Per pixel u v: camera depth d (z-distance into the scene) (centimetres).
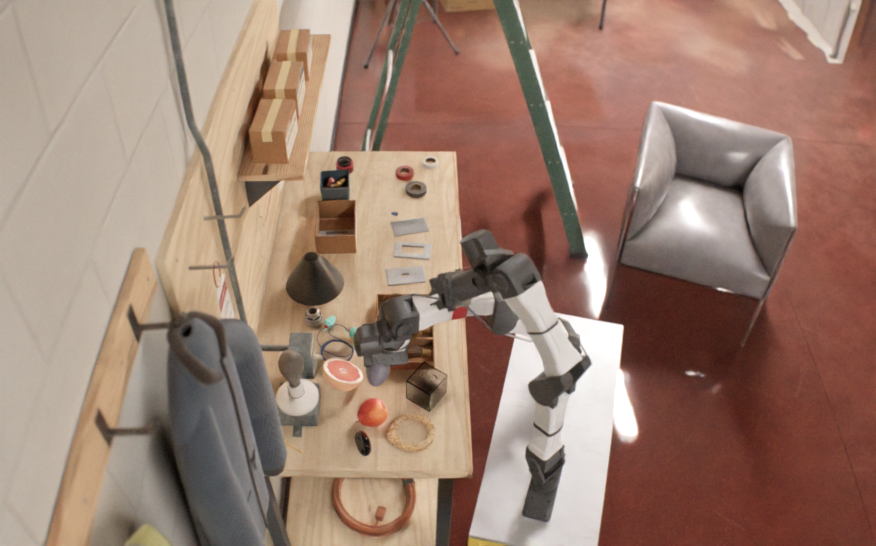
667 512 276.5
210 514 121.8
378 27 530.2
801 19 587.4
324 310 222.6
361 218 250.8
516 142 435.6
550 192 405.0
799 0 617.5
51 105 89.3
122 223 117.1
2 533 75.1
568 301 350.9
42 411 88.1
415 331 172.5
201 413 118.8
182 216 143.9
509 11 282.9
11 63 77.5
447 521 211.7
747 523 272.3
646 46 526.3
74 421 97.8
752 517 274.0
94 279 106.1
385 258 238.2
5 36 75.3
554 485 178.1
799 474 287.0
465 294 156.4
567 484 182.8
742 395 315.1
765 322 344.7
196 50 154.7
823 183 423.3
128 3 113.3
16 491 79.6
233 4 184.4
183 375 116.5
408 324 168.8
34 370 86.4
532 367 207.8
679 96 480.2
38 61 84.4
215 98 170.5
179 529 143.6
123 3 111.1
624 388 317.1
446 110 456.4
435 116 451.5
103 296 109.5
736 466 290.4
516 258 148.5
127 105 116.9
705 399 313.5
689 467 290.3
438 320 173.9
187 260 147.7
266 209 228.8
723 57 523.4
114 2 107.4
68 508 89.4
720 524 272.4
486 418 305.5
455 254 240.3
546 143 325.3
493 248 151.2
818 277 367.0
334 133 429.9
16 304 82.0
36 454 85.7
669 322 343.4
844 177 429.1
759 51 535.7
